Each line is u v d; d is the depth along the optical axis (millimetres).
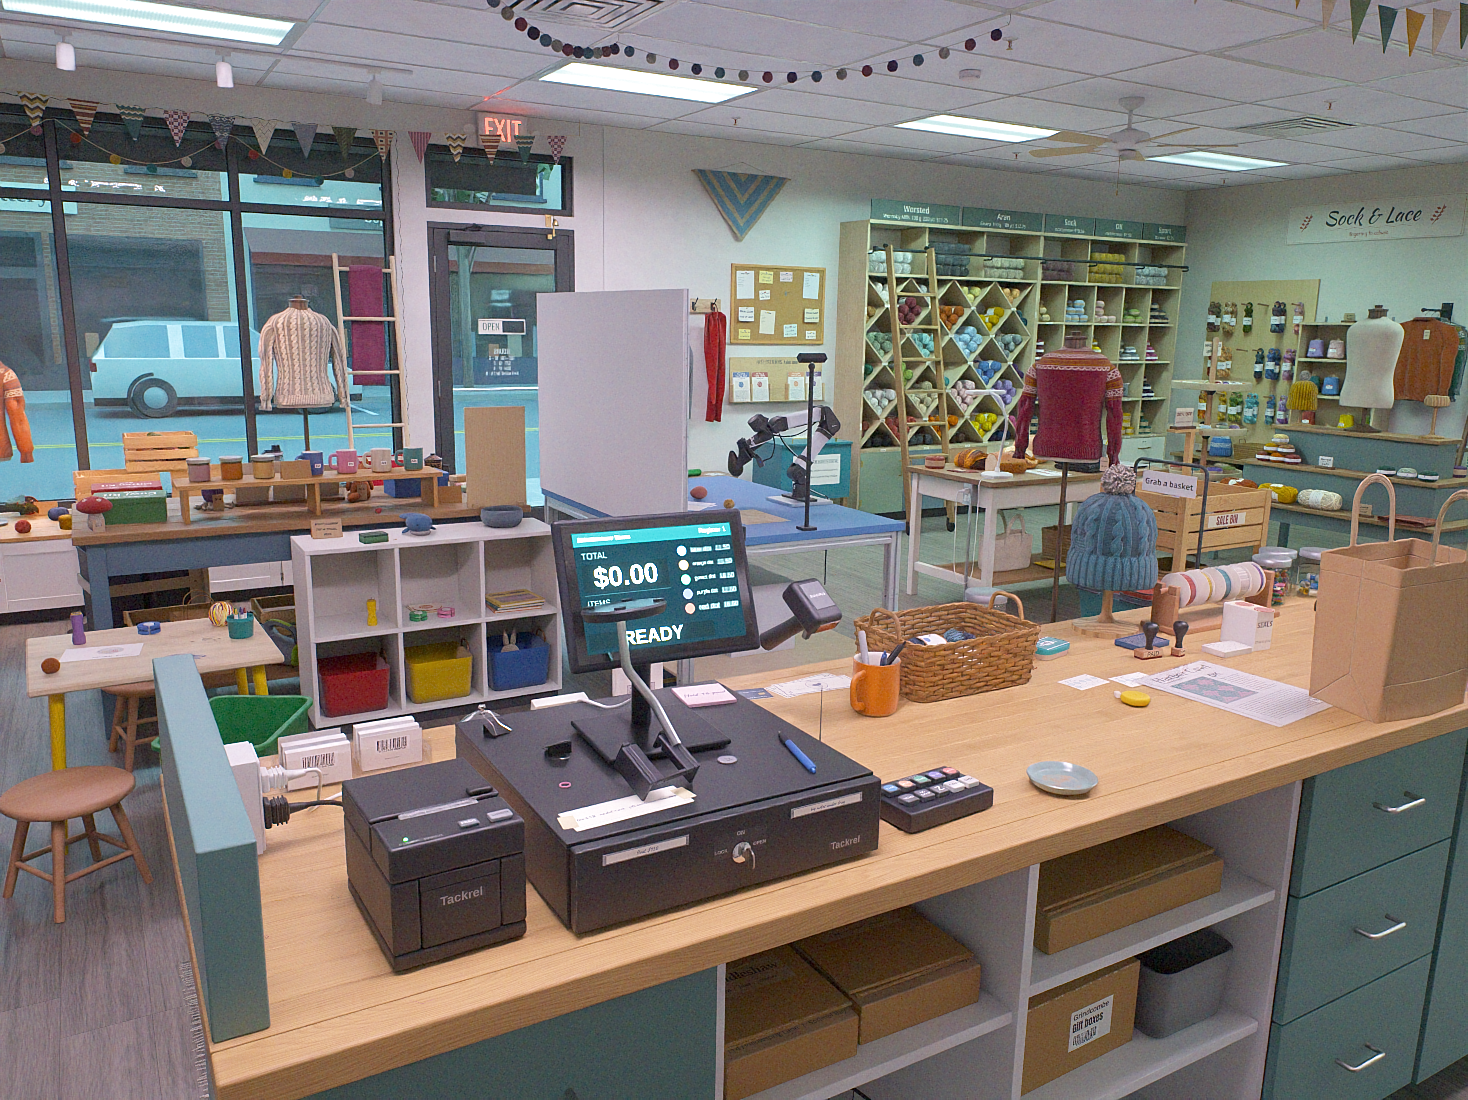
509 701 4498
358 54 5500
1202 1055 1830
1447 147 7667
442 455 7256
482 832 1124
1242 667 2163
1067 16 4595
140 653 3411
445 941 1124
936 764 1660
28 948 2749
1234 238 9982
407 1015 1043
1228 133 7278
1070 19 4639
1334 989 1956
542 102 6649
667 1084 1228
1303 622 2504
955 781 1506
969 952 1585
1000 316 9097
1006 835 1433
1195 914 1765
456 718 4369
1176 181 9706
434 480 4584
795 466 4825
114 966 2680
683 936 1185
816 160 8271
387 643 4364
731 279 8082
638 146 7541
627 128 7477
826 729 1794
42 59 5737
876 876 1321
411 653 4501
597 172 7428
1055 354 5420
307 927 1189
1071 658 2201
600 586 1353
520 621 4760
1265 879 1865
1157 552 7841
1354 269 9074
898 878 1318
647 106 6714
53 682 3132
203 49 5366
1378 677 1858
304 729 3081
